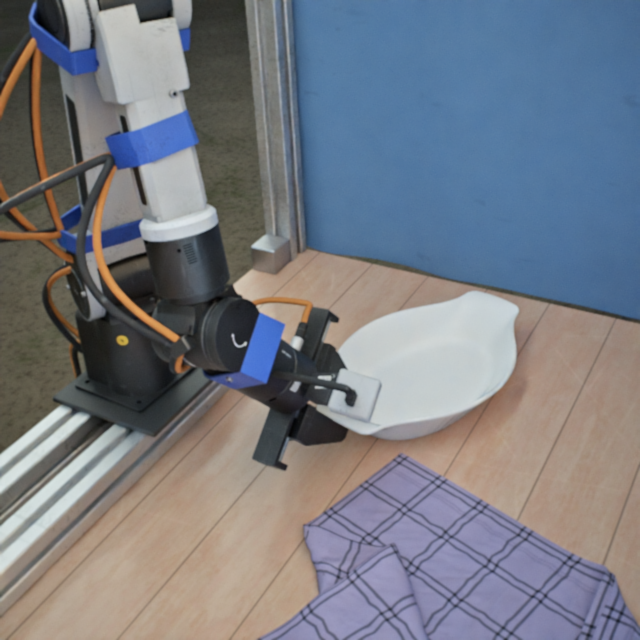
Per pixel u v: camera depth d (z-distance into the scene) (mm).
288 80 1086
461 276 1134
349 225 1183
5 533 749
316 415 822
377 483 833
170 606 728
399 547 766
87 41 606
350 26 1039
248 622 711
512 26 950
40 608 732
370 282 1145
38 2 630
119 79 607
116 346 853
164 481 852
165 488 844
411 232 1144
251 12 1035
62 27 600
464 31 972
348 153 1127
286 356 750
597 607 691
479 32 967
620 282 1034
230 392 964
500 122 1010
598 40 910
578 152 981
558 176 1007
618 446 864
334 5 1033
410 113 1057
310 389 776
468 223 1092
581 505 801
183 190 652
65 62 618
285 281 1157
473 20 963
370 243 1186
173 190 648
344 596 709
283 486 839
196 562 766
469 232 1097
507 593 720
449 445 876
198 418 924
